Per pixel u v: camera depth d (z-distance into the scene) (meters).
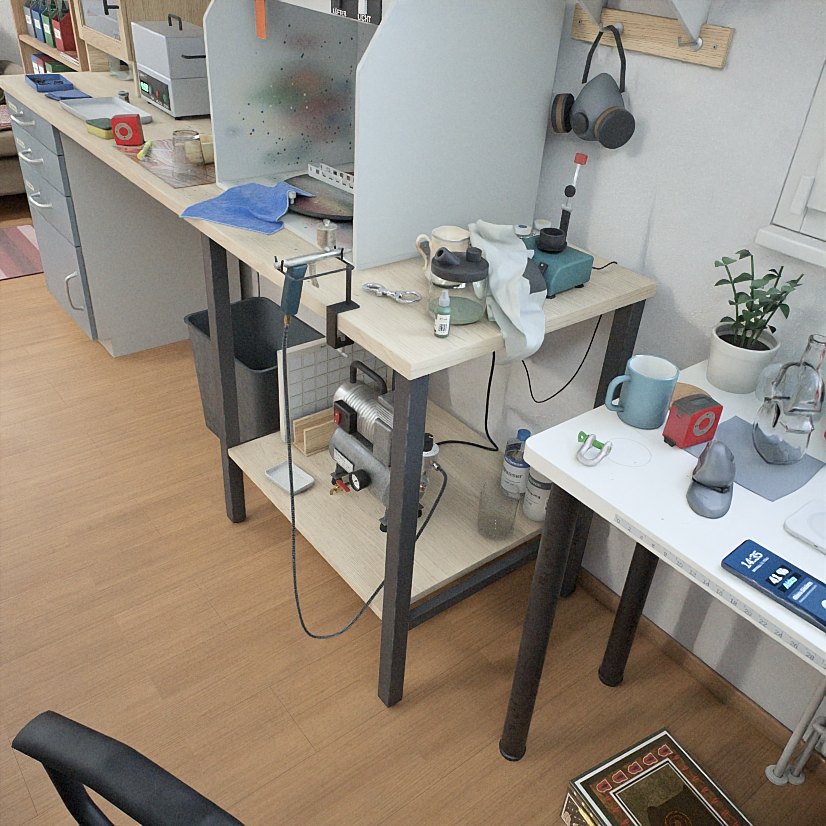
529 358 1.922
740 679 1.698
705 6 1.306
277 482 1.852
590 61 1.496
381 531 1.753
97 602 1.868
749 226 1.375
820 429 1.280
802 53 1.227
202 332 2.235
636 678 1.779
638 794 1.423
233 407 1.929
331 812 1.477
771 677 1.631
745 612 0.956
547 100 1.570
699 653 1.769
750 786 1.578
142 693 1.667
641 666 1.808
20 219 3.895
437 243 1.390
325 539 1.720
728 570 0.979
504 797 1.522
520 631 1.872
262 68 1.765
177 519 2.128
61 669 1.706
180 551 2.027
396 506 1.371
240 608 1.878
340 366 1.998
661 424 1.248
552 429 1.230
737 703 1.709
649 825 1.377
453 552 1.710
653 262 1.554
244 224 1.630
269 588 1.937
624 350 1.576
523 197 1.659
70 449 2.360
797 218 1.310
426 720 1.653
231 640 1.797
